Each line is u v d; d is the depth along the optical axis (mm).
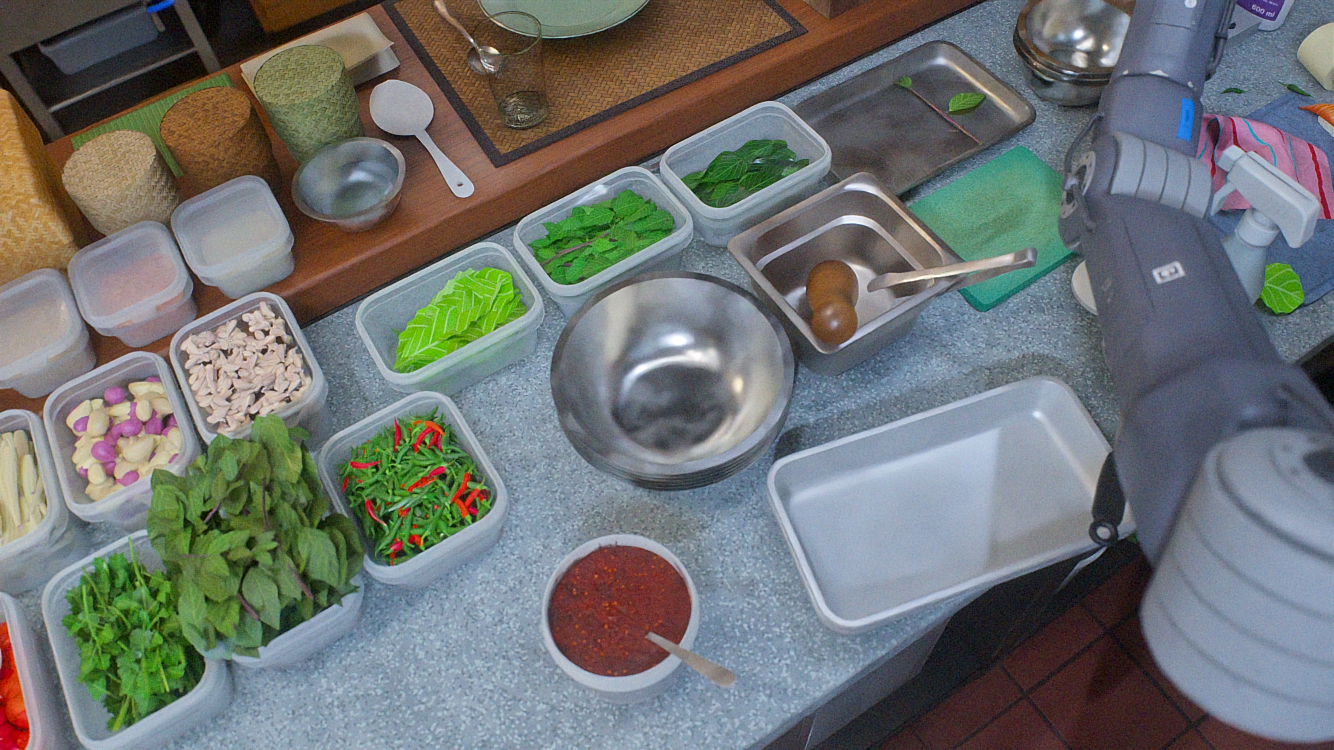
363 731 800
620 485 915
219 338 934
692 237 1079
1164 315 594
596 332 919
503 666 826
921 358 978
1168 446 492
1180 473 471
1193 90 811
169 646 779
